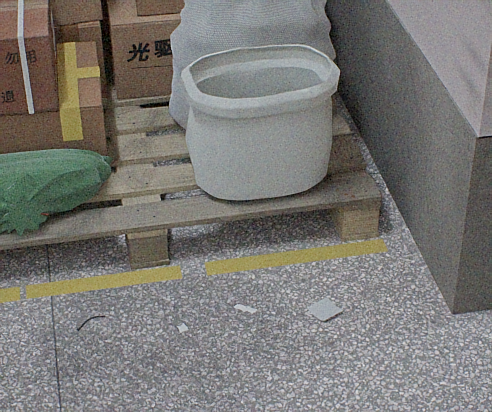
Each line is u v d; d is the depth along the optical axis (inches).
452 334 97.31
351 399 91.32
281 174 102.49
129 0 119.53
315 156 102.60
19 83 101.43
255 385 92.79
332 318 99.25
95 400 91.71
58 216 103.64
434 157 98.80
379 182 115.89
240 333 97.89
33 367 94.91
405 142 106.88
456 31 89.99
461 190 92.88
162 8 116.01
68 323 99.30
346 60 125.24
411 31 101.51
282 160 101.41
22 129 104.64
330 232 109.25
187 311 100.33
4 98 102.12
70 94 106.01
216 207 104.35
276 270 104.73
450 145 94.21
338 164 109.71
